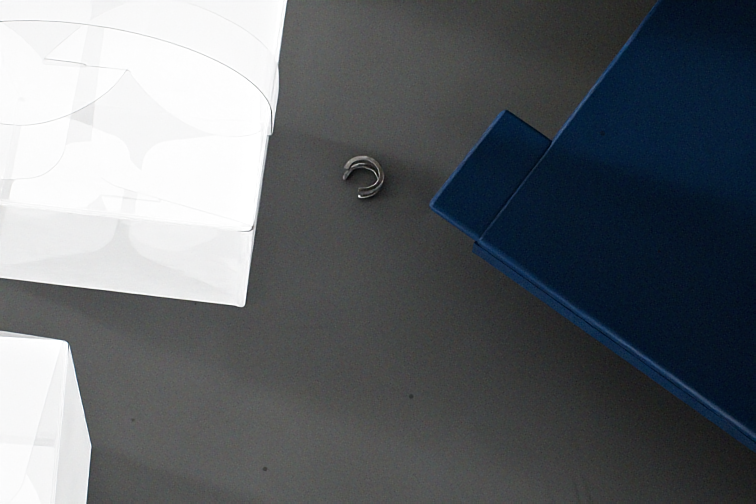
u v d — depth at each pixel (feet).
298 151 1.786
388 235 1.760
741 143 1.675
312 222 1.763
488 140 1.670
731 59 1.702
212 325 1.728
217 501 1.674
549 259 1.634
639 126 1.678
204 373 1.713
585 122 1.677
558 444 1.699
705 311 1.622
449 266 1.752
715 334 1.615
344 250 1.755
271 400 1.706
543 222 1.645
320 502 1.676
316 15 1.833
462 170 1.660
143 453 1.687
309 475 1.684
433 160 1.786
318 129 1.794
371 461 1.690
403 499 1.679
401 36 1.828
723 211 1.653
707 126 1.679
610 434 1.703
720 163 1.668
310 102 1.803
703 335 1.615
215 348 1.721
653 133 1.676
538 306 1.741
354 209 1.768
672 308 1.622
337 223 1.763
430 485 1.684
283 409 1.704
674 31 1.710
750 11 1.719
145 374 1.711
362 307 1.737
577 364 1.724
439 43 1.827
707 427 1.707
